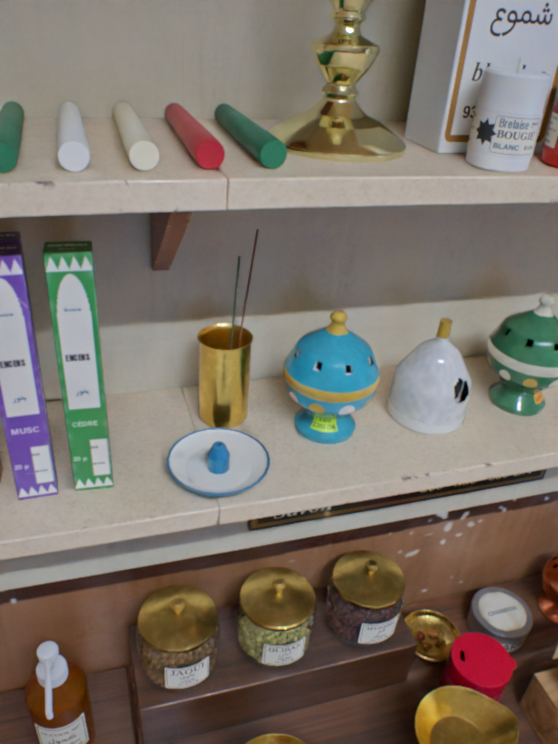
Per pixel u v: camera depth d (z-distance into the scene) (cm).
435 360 67.0
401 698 97.7
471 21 47.7
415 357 68.6
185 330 71.0
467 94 50.8
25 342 49.1
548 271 81.8
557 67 52.1
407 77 63.0
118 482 59.9
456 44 48.6
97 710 92.8
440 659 101.4
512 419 73.2
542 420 73.4
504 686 88.5
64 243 47.6
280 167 45.4
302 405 63.9
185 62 56.4
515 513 108.6
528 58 50.9
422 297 78.1
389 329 79.3
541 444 69.4
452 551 109.1
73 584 87.0
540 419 73.6
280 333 74.9
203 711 87.7
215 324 66.8
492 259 78.2
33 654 92.3
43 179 39.2
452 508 102.6
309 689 92.7
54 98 54.9
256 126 47.5
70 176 40.1
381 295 76.2
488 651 92.0
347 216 69.3
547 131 52.3
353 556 96.1
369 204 46.0
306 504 61.0
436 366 67.0
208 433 65.0
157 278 66.7
